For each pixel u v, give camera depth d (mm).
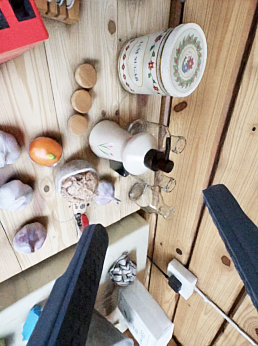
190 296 571
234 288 426
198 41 254
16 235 306
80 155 344
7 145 229
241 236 59
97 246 102
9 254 333
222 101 328
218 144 365
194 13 323
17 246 301
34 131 278
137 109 385
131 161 255
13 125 258
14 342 361
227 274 431
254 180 323
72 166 285
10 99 244
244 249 56
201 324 567
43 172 312
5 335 339
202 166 400
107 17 278
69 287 77
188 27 233
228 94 319
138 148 250
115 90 336
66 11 231
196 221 467
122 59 303
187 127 402
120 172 369
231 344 487
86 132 333
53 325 65
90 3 257
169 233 564
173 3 348
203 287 511
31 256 365
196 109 373
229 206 72
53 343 60
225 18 289
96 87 311
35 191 316
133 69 288
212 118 352
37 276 372
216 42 309
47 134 291
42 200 331
